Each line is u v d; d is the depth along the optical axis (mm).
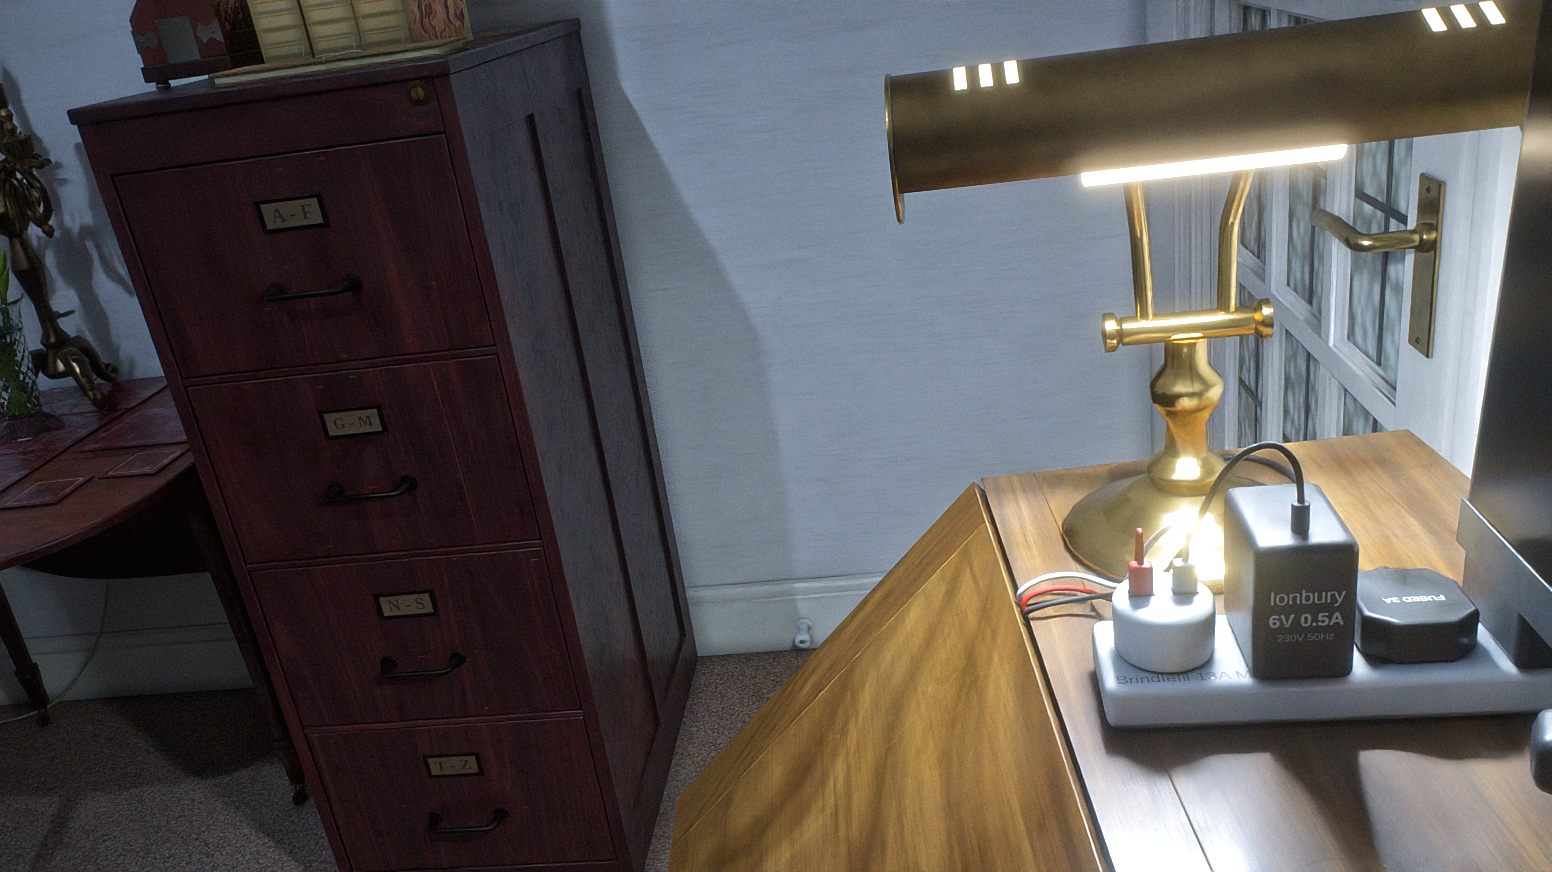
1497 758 516
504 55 1669
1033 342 2269
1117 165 557
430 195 1523
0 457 2039
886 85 572
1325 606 520
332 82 1469
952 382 2314
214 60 1618
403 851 1960
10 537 1712
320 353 1622
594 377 1973
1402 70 527
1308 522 517
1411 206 1019
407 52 1484
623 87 2145
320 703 1855
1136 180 635
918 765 665
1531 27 521
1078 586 674
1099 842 510
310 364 1638
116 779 2450
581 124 2068
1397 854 475
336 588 1769
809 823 732
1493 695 531
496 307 1573
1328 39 538
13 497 1849
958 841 588
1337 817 497
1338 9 1145
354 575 1757
